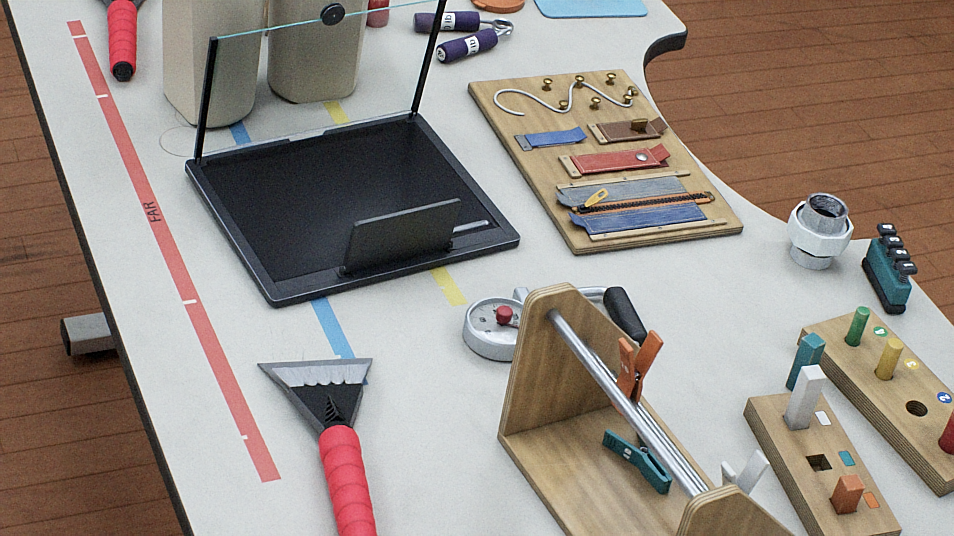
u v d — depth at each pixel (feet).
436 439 5.134
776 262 6.100
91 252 5.616
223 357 5.291
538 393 5.069
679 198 6.232
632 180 6.290
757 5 12.913
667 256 6.036
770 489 5.150
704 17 12.621
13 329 8.823
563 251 5.975
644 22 7.391
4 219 9.553
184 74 6.168
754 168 11.051
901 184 11.165
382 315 5.562
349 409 5.051
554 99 6.685
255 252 5.651
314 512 4.823
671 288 5.890
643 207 6.160
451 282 5.749
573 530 4.853
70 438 8.251
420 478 4.992
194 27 5.959
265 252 5.660
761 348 5.694
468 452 5.108
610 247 5.987
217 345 5.332
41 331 8.844
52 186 9.864
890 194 11.045
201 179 5.905
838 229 5.995
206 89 5.698
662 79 11.793
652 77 11.795
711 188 6.340
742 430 5.351
